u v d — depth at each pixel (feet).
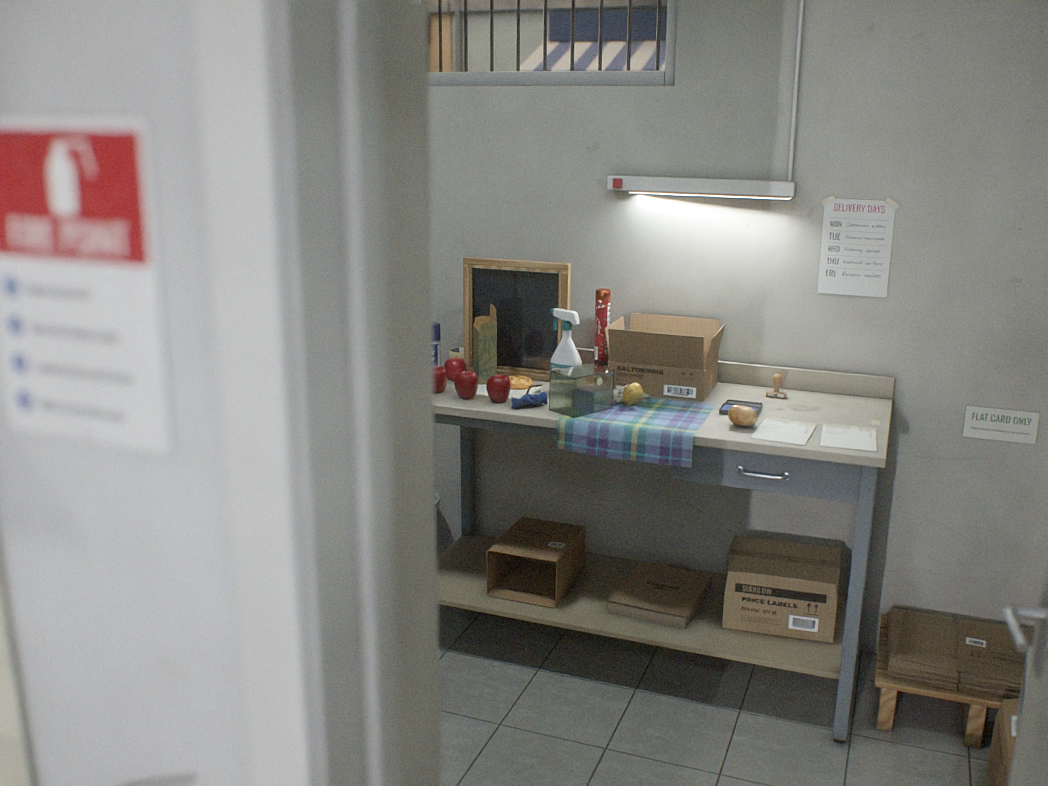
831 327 10.586
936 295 10.133
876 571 11.051
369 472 3.159
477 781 9.087
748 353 10.972
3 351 3.199
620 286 11.305
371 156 3.048
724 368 11.041
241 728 3.239
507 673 10.850
